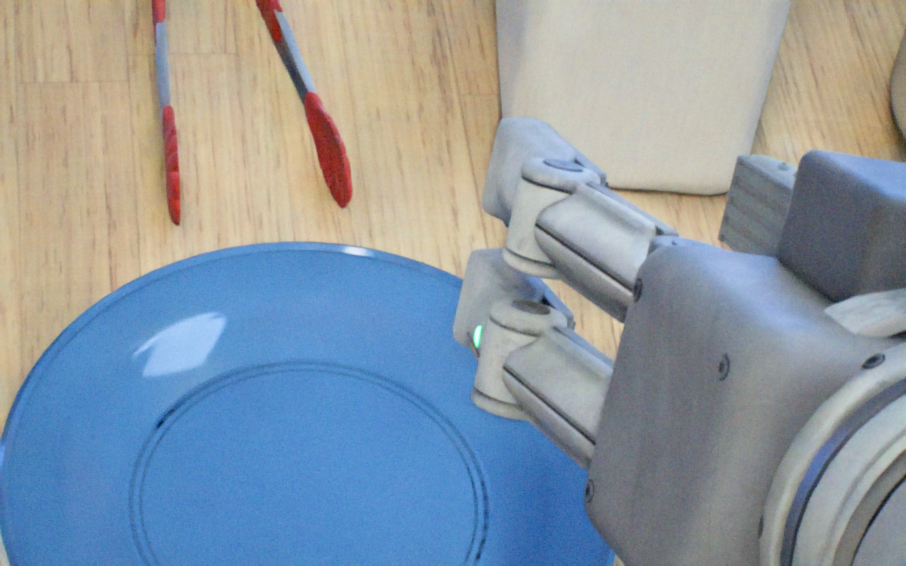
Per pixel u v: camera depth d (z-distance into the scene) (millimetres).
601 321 872
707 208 914
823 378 386
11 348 837
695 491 395
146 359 794
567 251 470
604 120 885
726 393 389
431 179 910
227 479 776
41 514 745
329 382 806
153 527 761
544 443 785
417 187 906
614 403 433
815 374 385
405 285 820
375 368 812
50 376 779
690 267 419
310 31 956
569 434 463
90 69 930
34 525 742
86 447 769
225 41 947
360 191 902
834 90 963
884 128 952
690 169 904
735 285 408
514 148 519
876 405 378
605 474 432
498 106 939
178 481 773
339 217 892
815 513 373
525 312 492
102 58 934
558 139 517
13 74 924
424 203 901
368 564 760
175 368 798
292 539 763
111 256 869
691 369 402
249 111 923
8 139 901
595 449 439
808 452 383
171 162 864
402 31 961
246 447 785
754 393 385
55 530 743
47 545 738
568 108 878
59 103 916
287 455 785
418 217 896
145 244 874
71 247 870
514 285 516
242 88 931
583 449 458
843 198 413
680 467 401
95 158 899
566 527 763
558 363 477
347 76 941
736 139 892
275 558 758
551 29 848
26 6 949
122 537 756
